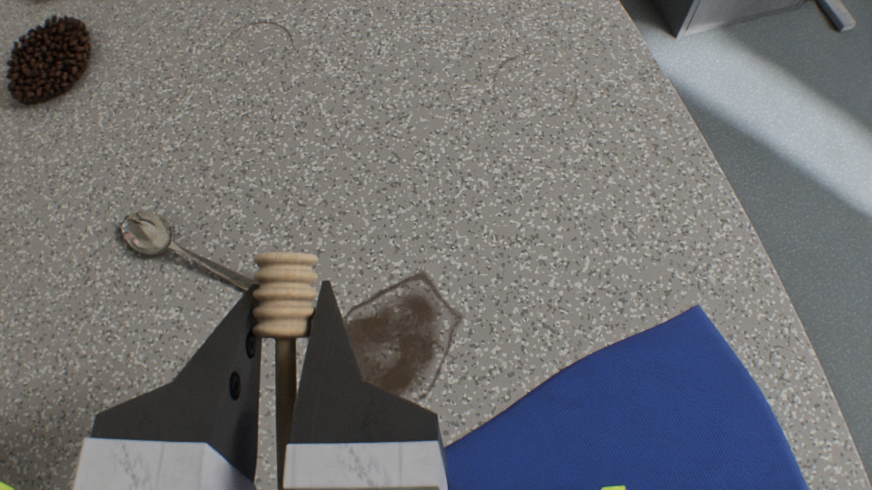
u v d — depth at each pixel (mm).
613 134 418
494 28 454
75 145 430
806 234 1344
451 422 350
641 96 429
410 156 415
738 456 335
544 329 369
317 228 398
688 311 369
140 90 446
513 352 365
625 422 346
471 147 416
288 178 412
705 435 341
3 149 432
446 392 357
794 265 1317
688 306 371
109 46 465
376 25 459
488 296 378
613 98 428
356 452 140
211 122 431
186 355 368
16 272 392
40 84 432
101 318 378
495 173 409
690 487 330
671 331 365
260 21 465
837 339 1248
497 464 340
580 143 415
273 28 462
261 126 428
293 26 462
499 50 446
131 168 420
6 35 480
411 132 422
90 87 450
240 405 168
